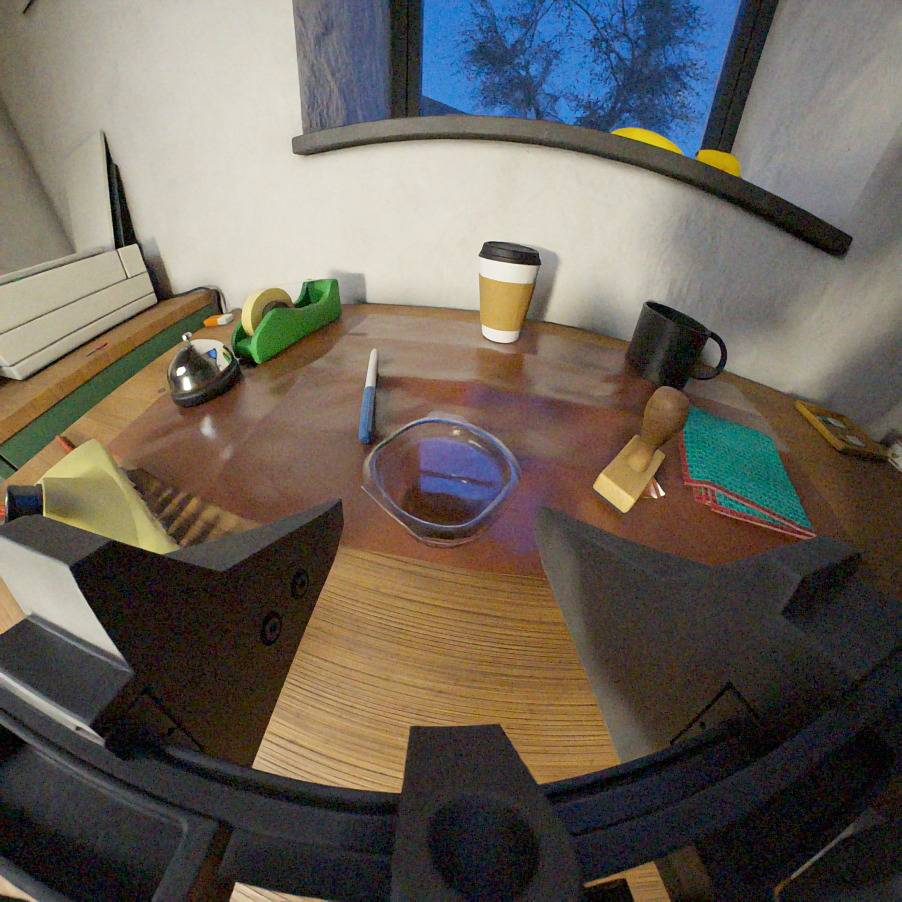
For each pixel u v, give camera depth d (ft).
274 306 0.884
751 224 0.712
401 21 0.903
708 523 0.506
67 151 0.688
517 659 0.351
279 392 0.789
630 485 0.509
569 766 0.231
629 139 0.652
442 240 1.148
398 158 0.897
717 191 0.675
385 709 0.293
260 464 0.592
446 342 1.027
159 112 0.658
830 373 0.947
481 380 0.823
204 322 1.277
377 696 0.305
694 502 0.548
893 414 0.884
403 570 0.453
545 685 0.320
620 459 0.559
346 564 0.452
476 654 0.358
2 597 0.229
